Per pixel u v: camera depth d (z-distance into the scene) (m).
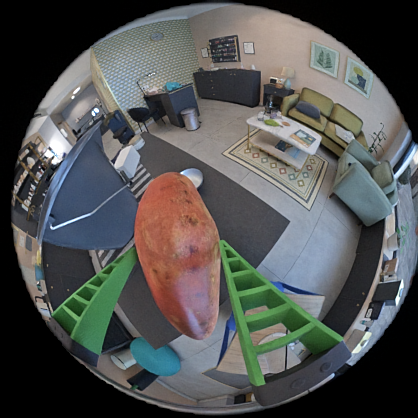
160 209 0.088
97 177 0.165
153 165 0.445
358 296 0.390
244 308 0.054
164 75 1.578
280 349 0.189
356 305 0.343
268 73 1.303
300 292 0.482
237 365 0.231
